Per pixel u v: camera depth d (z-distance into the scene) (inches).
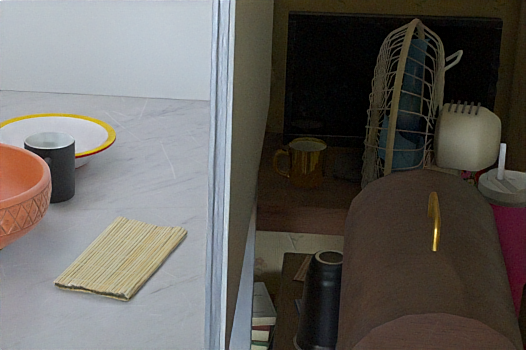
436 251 65.82
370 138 100.47
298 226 118.51
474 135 98.00
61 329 74.08
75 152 97.12
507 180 83.43
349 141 122.15
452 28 118.02
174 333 73.93
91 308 76.34
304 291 81.68
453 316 60.16
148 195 90.96
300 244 138.62
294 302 88.26
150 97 108.78
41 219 81.70
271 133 132.38
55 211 88.29
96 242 83.25
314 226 118.36
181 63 107.48
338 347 74.62
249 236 110.08
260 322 126.70
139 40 107.12
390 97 120.59
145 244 83.35
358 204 75.08
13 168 86.51
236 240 73.57
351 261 69.49
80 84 108.93
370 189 75.15
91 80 108.72
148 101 107.98
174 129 102.40
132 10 106.29
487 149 98.24
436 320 60.31
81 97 108.52
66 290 78.26
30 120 98.60
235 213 71.28
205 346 68.79
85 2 106.41
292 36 118.85
